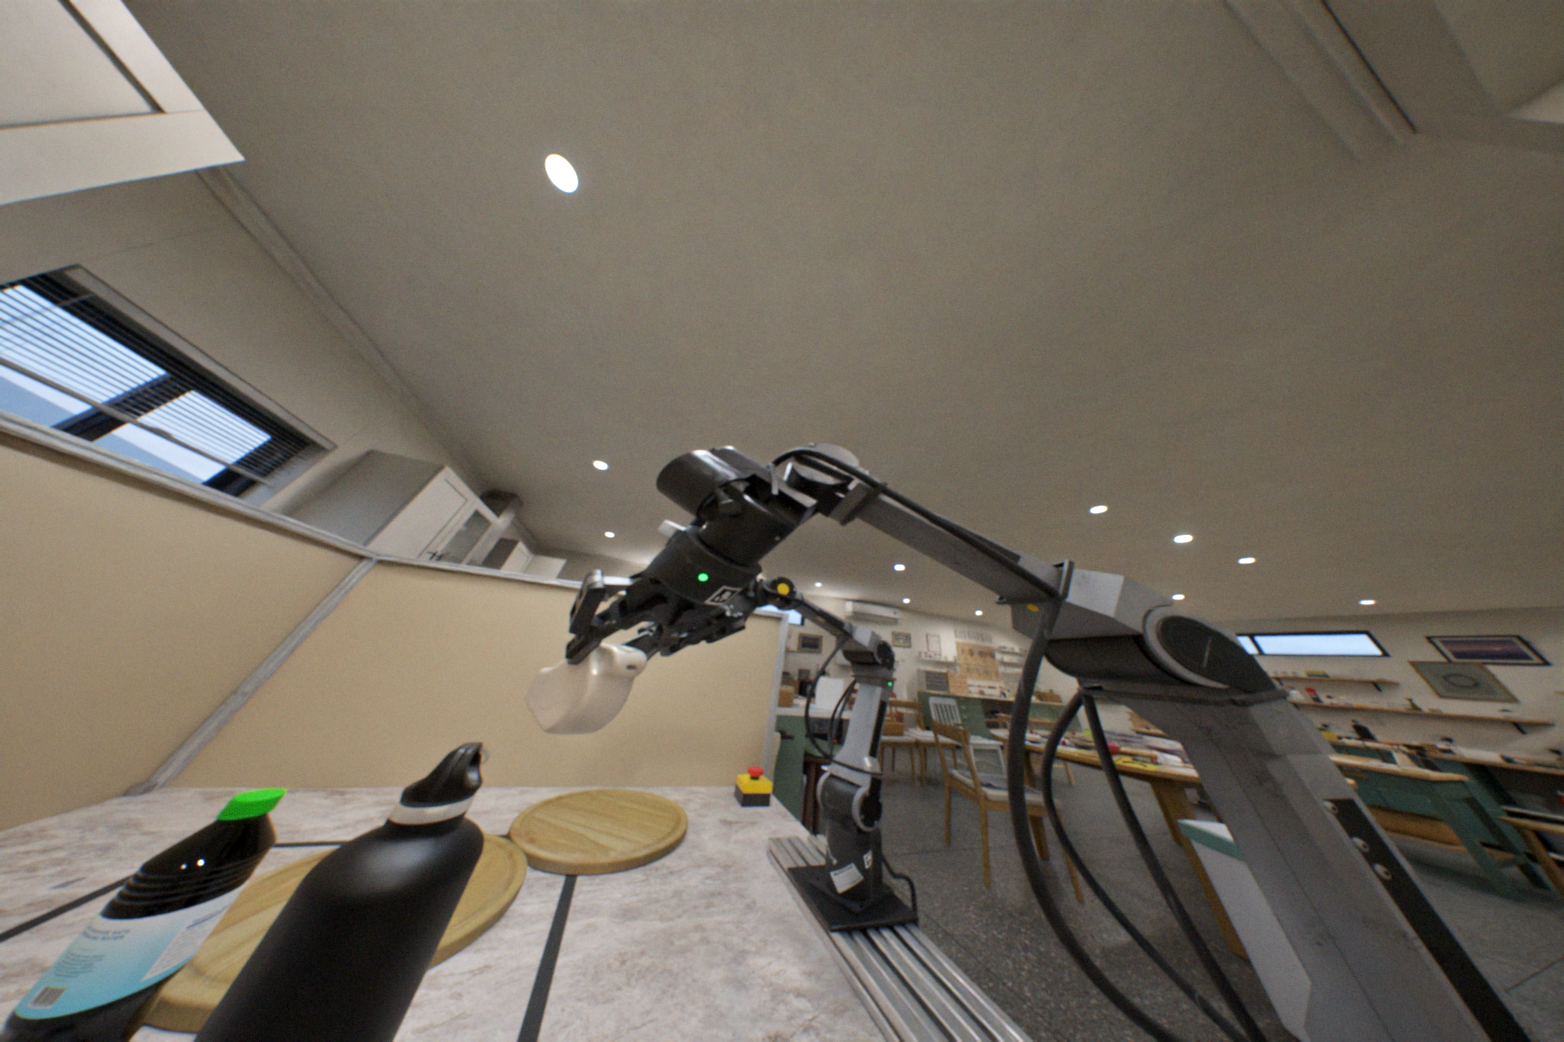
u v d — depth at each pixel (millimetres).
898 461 1960
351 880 194
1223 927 1339
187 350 1051
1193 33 624
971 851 1889
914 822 2190
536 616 904
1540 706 2986
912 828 2100
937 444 1784
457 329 1398
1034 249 954
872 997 331
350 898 188
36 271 789
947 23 639
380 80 776
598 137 829
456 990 307
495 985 315
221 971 289
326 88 796
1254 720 184
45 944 310
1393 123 670
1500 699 3119
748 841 612
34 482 377
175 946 238
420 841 219
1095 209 863
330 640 748
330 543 723
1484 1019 135
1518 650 3129
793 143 806
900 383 1436
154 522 475
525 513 3401
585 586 229
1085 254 953
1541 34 481
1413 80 586
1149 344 1175
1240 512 2111
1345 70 621
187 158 575
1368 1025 150
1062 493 2106
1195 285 997
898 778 3093
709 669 986
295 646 721
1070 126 741
